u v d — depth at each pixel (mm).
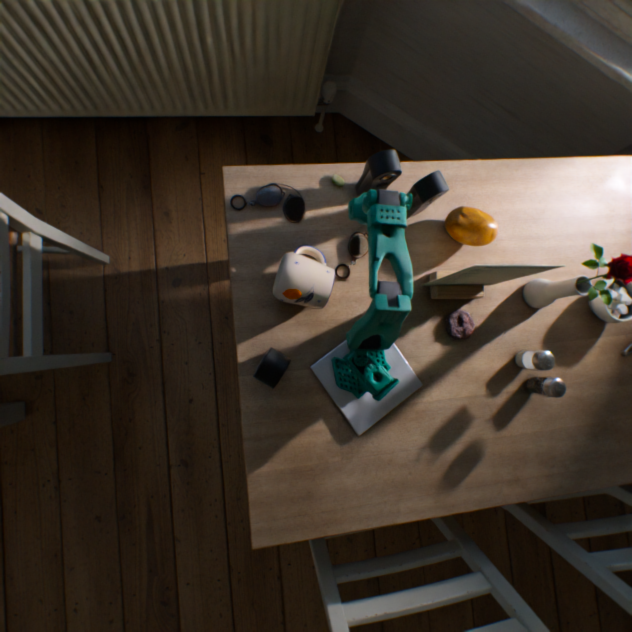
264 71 1192
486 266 611
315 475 759
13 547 1322
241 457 1457
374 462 778
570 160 901
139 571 1375
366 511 768
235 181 780
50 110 1272
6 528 1324
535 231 873
